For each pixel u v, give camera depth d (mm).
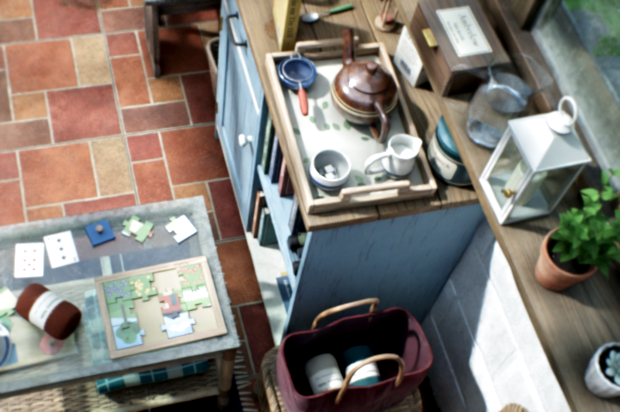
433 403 2364
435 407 2359
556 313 1404
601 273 1453
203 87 2841
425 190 1707
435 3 1631
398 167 1693
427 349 1897
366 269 1946
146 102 2782
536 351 1748
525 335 1783
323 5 1976
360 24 1960
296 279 1929
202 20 2992
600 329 1398
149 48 2841
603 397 1326
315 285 1951
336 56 1881
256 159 2162
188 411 2273
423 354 1930
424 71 1844
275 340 2319
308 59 1868
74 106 2741
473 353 2062
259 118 2023
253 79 2014
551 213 1505
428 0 1633
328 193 1703
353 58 1804
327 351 2072
